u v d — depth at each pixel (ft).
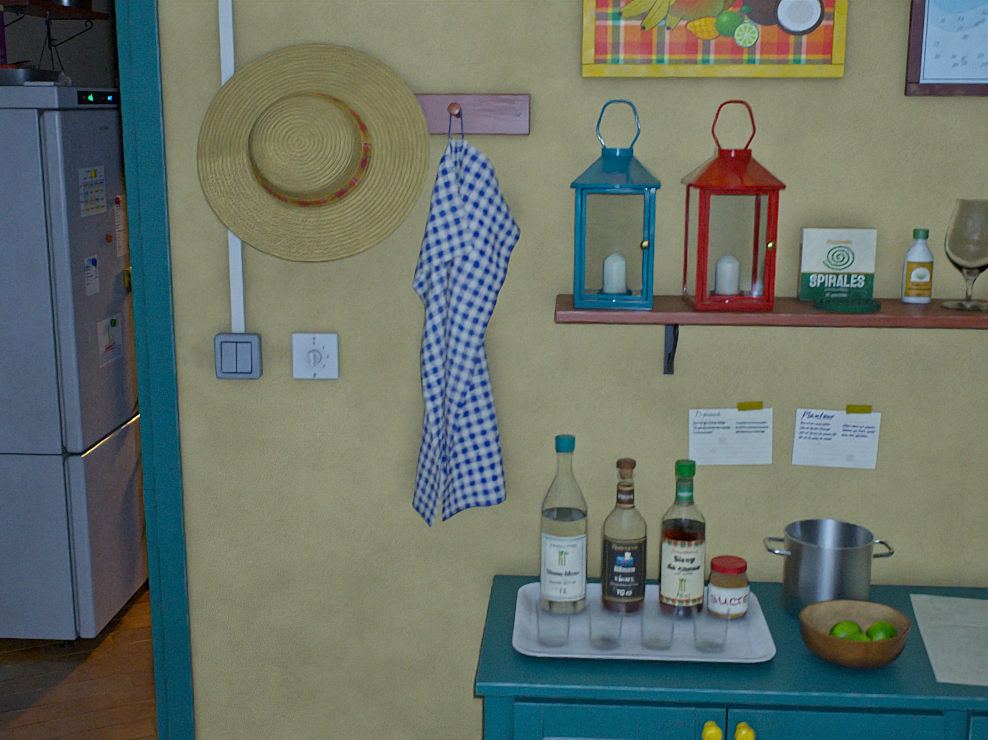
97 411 13.029
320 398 7.524
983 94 6.873
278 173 6.712
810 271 7.032
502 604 7.217
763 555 7.559
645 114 7.058
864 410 7.335
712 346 7.311
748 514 7.511
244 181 7.058
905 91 6.919
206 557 7.785
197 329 7.482
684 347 7.323
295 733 8.000
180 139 7.250
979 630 6.871
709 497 7.504
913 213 7.081
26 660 12.909
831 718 6.194
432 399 7.014
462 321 6.953
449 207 6.955
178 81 7.181
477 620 7.761
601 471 7.511
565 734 6.301
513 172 7.171
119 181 13.559
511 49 7.029
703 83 7.003
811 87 6.972
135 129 7.209
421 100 7.064
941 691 6.163
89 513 12.854
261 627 7.861
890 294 7.184
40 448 12.656
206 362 7.521
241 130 7.063
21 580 12.973
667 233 7.190
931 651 6.605
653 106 7.046
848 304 6.718
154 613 7.884
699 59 6.951
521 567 7.670
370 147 6.946
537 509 7.586
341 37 7.073
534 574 7.675
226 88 7.084
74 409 12.546
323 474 7.624
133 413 14.110
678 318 6.662
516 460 7.530
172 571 7.769
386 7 7.023
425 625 7.789
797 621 6.992
